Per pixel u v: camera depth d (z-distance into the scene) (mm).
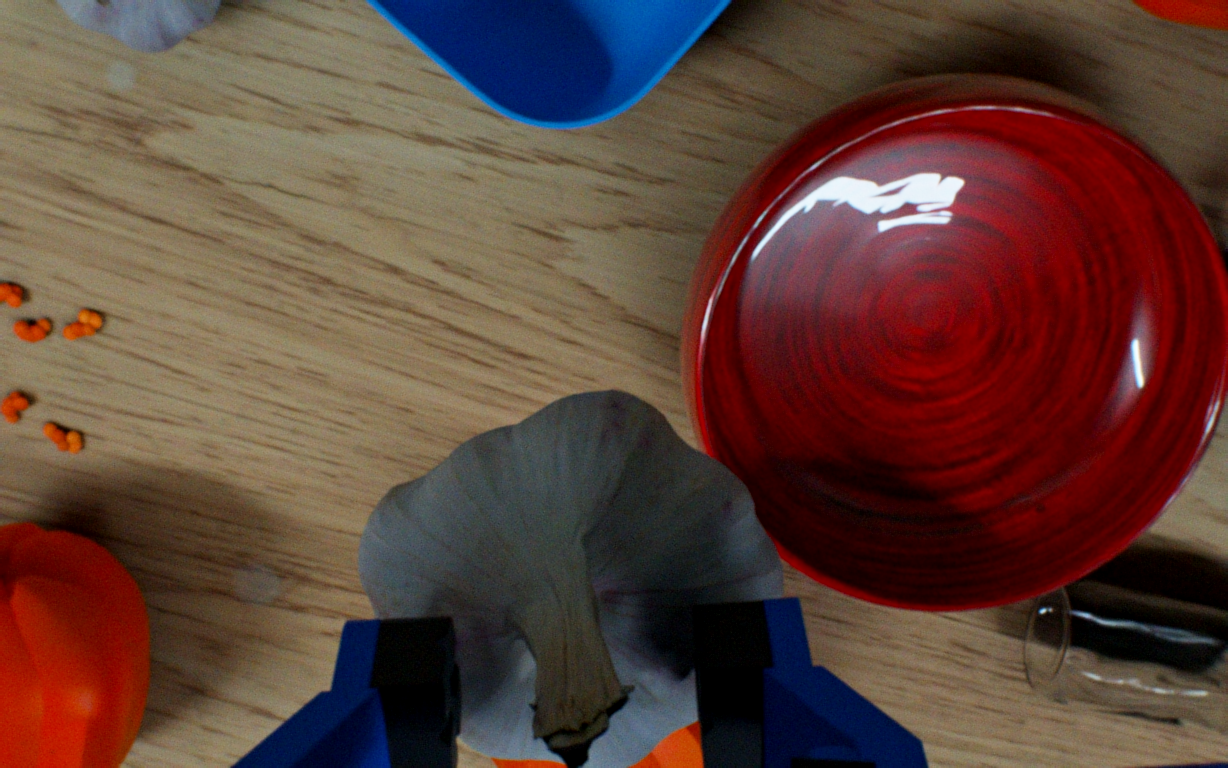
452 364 507
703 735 222
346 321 501
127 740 513
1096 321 491
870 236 482
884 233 482
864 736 202
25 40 469
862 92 481
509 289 499
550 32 465
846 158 469
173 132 479
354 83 475
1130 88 482
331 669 543
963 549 502
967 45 477
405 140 482
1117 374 494
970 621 543
